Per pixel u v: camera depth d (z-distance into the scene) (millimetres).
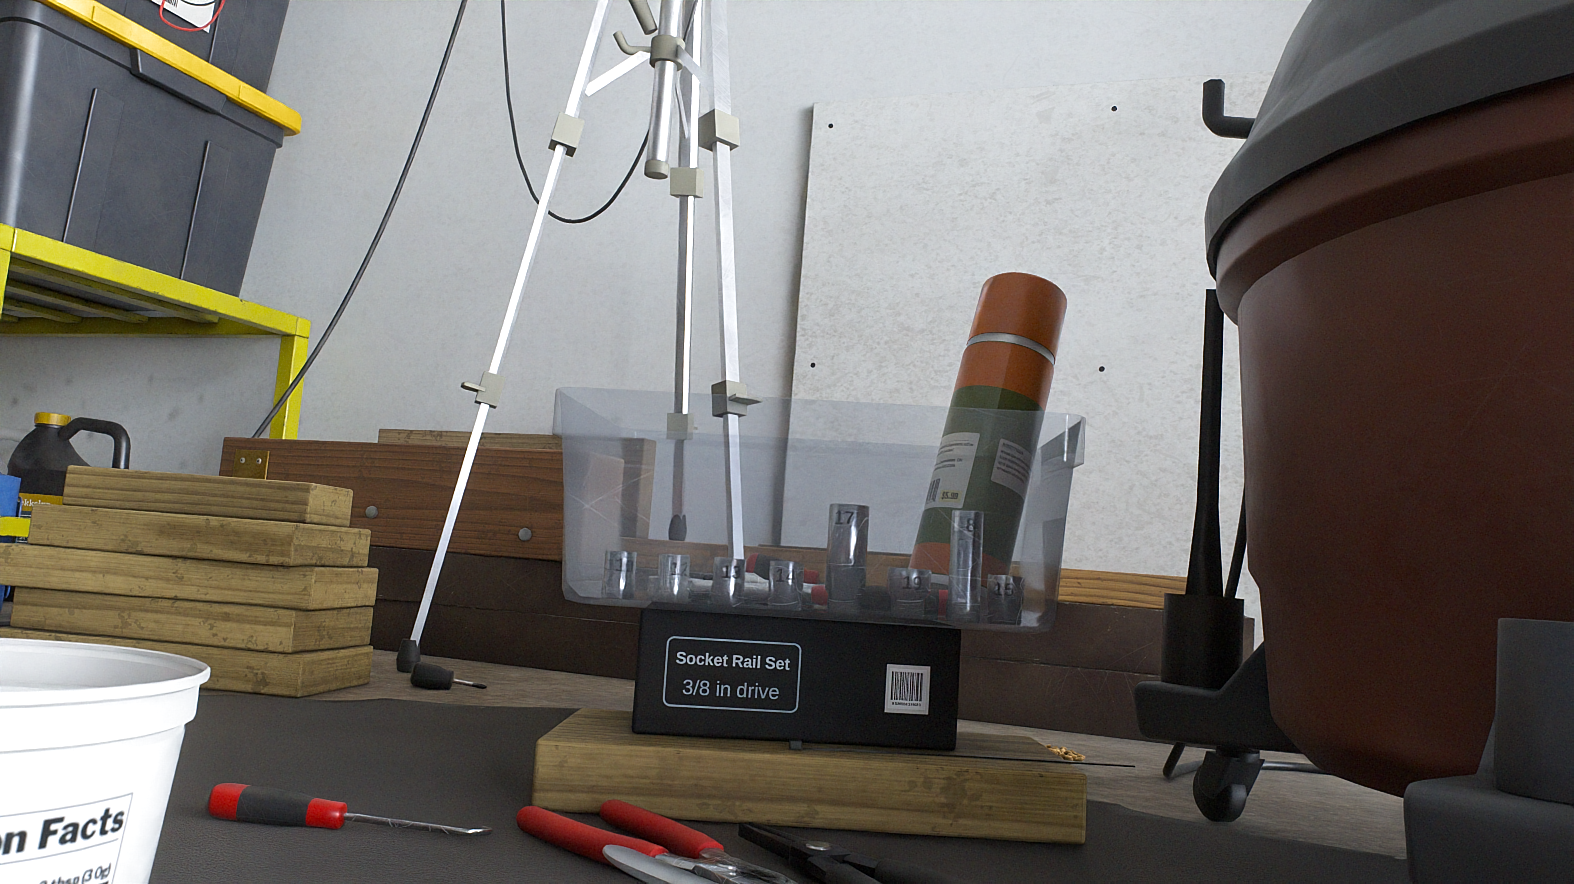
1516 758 359
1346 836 757
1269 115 587
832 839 615
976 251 1624
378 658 1401
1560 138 429
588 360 1824
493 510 1468
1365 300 510
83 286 1765
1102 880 571
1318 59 558
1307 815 823
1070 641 1220
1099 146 1584
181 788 617
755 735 672
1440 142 467
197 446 2070
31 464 1851
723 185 1311
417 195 1977
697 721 670
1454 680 468
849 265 1685
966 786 627
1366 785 538
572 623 1413
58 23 1579
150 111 1733
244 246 1928
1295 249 557
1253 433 616
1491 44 446
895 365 1642
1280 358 574
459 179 1952
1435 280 477
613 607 1399
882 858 582
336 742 787
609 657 1390
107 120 1663
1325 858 643
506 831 578
